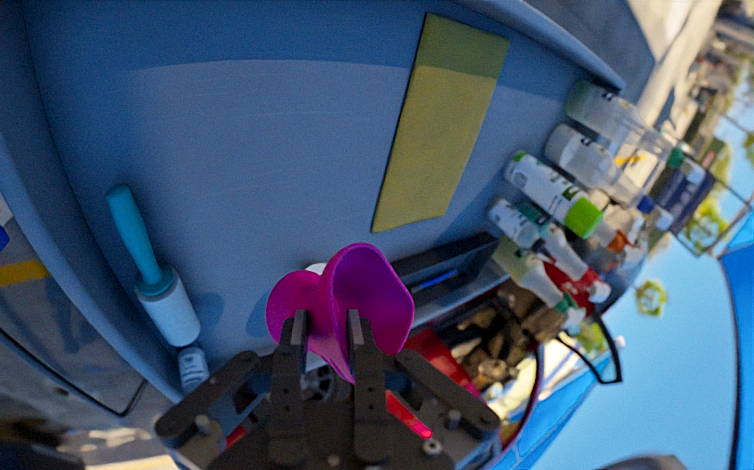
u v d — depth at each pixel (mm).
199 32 172
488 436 84
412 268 505
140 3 135
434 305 657
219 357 459
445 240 573
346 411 95
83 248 191
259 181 287
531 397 1906
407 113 316
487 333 3123
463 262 697
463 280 708
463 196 500
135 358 256
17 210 112
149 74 171
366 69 262
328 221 374
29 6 87
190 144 225
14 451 816
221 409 93
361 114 294
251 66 210
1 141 88
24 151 111
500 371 2389
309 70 237
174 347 382
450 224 541
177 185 241
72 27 115
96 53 137
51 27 105
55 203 151
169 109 197
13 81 92
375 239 451
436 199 451
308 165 304
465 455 80
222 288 356
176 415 79
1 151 90
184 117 208
